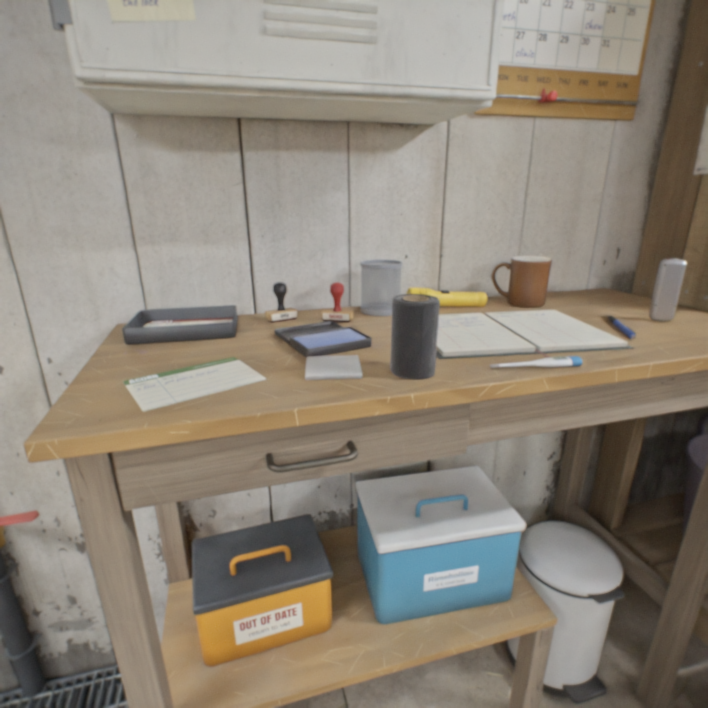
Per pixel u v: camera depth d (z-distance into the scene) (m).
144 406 0.508
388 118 0.808
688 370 0.655
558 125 0.952
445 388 0.554
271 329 0.798
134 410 0.503
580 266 1.084
